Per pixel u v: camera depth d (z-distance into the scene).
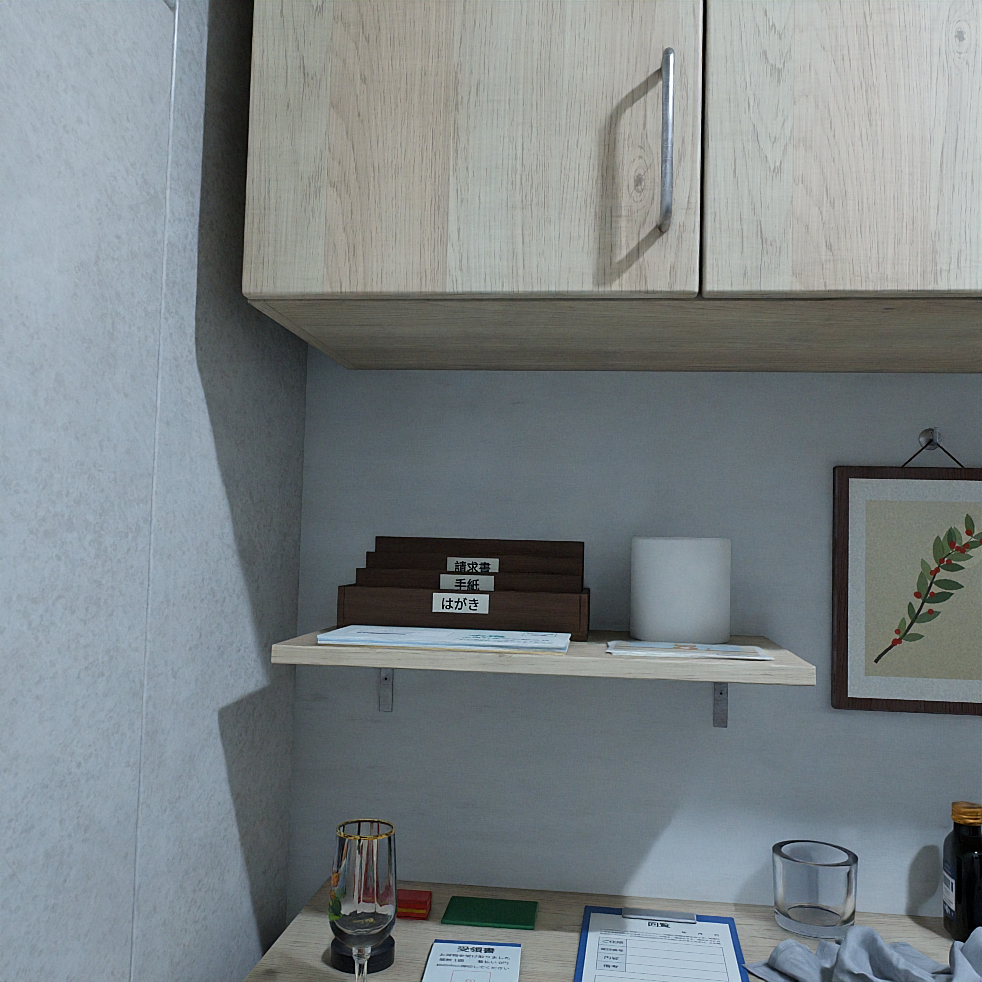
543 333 0.951
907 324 0.872
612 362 1.094
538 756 1.135
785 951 0.916
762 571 1.118
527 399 1.161
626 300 0.817
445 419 1.171
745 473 1.126
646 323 0.896
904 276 0.772
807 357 1.036
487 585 1.052
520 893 1.110
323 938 0.972
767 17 0.797
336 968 0.904
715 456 1.131
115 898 0.746
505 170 0.815
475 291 0.812
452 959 0.918
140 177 0.763
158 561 0.807
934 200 0.773
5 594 0.602
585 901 1.091
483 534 1.157
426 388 1.176
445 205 0.819
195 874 0.893
